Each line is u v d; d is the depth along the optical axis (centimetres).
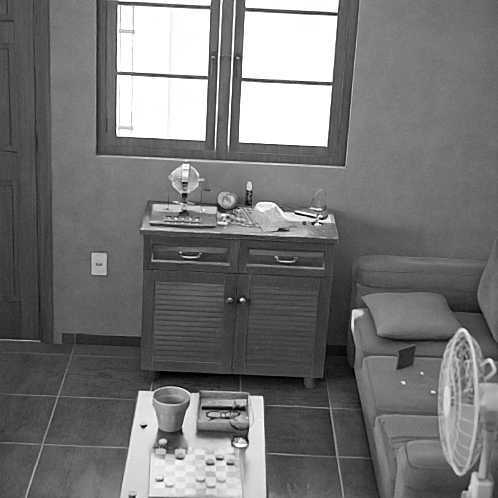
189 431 413.2
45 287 555.5
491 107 524.6
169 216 512.3
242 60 519.0
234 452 398.9
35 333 566.0
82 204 541.1
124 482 379.8
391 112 525.2
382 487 432.0
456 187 538.8
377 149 531.7
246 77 522.7
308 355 526.0
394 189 539.0
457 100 523.3
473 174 536.5
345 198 540.6
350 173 536.0
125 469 387.3
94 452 474.3
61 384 528.5
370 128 528.0
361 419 512.1
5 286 557.0
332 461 477.4
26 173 535.2
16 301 560.3
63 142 529.8
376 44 513.6
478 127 528.0
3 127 527.4
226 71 520.8
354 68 517.6
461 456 318.9
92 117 525.4
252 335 522.8
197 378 540.9
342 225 545.6
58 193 539.0
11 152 531.5
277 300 516.5
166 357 526.5
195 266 508.9
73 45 513.1
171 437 408.6
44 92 519.8
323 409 519.0
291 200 540.8
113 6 509.7
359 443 492.3
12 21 509.4
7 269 553.7
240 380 541.5
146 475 384.5
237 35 514.8
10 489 445.6
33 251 549.8
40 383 528.1
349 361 542.2
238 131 531.3
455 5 507.3
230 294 514.0
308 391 534.4
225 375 545.2
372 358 476.6
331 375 551.1
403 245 549.6
